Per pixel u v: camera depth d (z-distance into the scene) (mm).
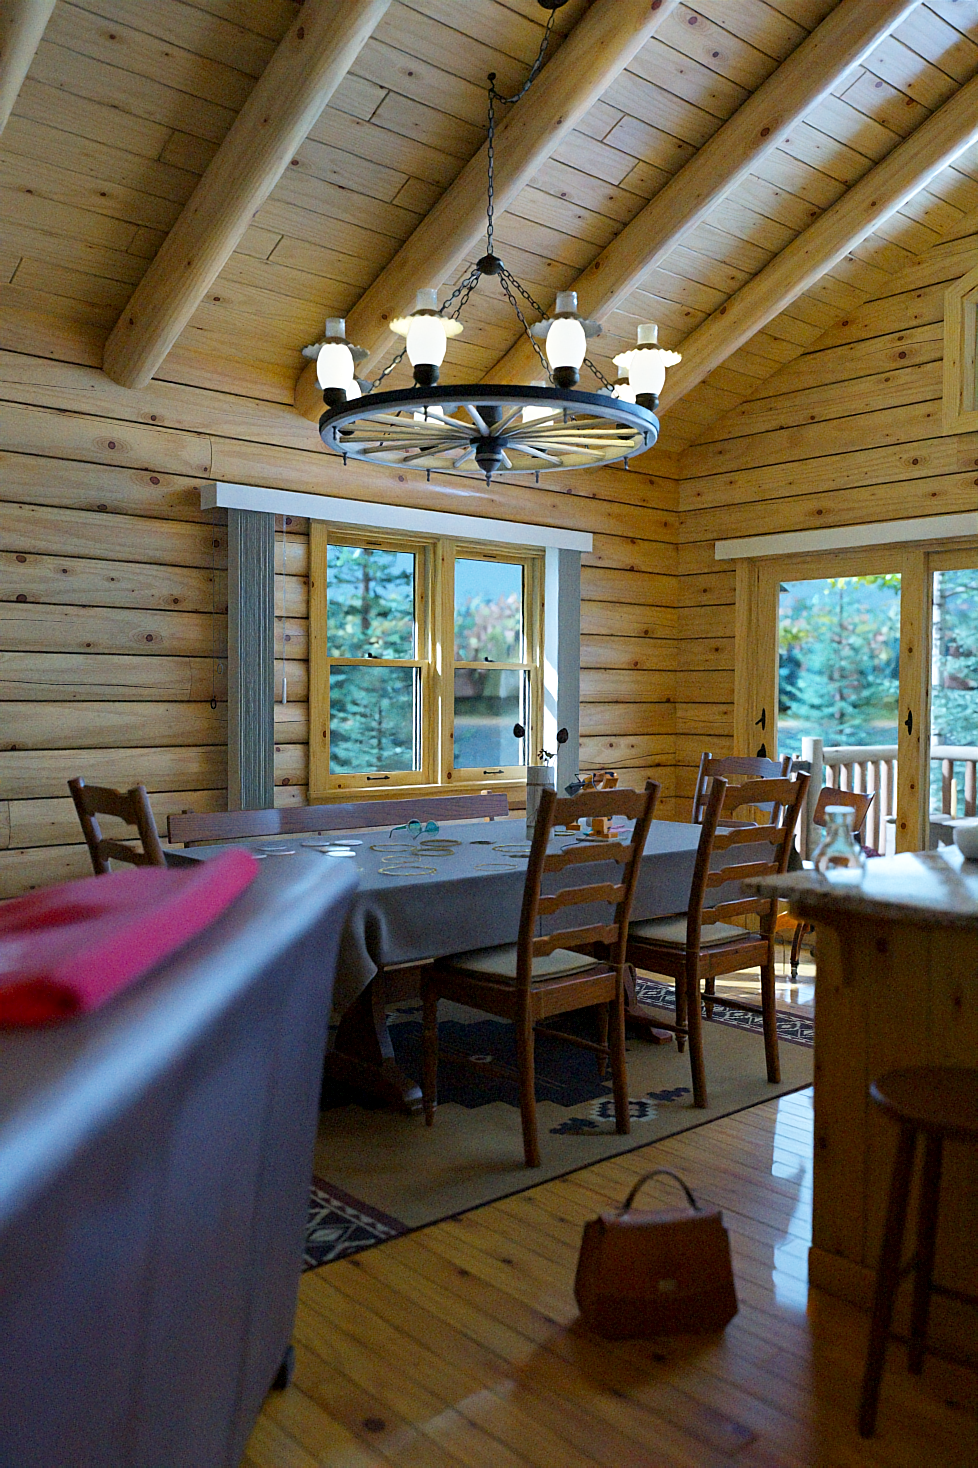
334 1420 2132
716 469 6576
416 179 4304
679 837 4525
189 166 3956
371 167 4189
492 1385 2243
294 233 4368
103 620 4548
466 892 3452
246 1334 1773
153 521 4682
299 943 1720
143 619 4658
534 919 3244
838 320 5986
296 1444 2063
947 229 5544
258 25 3559
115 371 4515
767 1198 3089
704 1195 3105
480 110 4098
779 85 4253
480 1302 2550
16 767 4346
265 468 4988
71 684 4471
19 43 3189
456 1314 2500
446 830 4701
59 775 4449
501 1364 2314
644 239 4749
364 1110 3700
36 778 4393
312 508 4961
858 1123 2550
